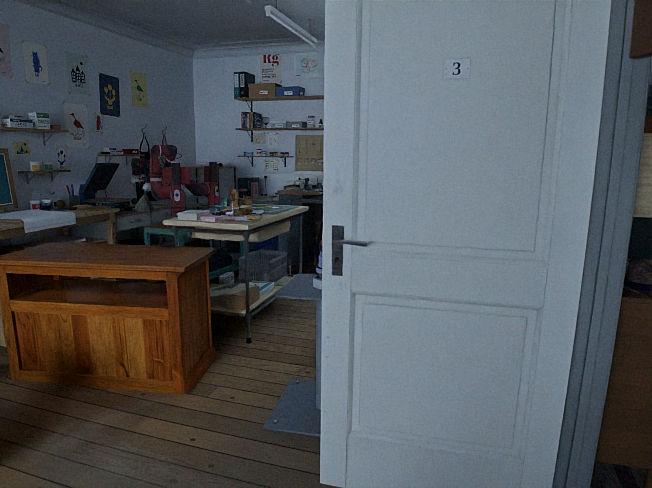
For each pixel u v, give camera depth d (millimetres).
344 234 1667
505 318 1579
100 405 2472
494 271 1554
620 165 1421
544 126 1435
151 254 2765
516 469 1664
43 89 4051
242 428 2297
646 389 1754
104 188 4615
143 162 4992
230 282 3938
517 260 1536
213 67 6163
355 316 1728
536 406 1601
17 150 3857
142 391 2635
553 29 1377
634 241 5140
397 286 1652
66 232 4339
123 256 2702
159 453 2084
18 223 3205
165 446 2137
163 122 5737
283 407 2474
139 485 1872
